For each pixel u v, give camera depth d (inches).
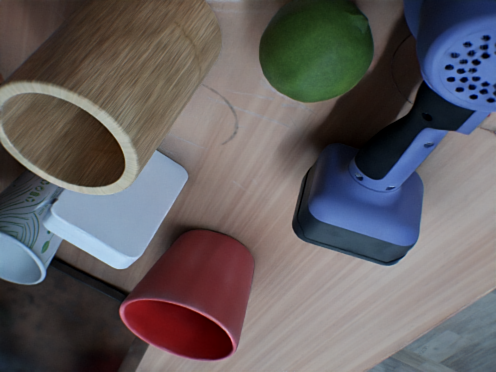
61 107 16.72
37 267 23.01
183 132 20.90
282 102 18.65
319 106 18.34
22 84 13.61
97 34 14.61
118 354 28.07
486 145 17.54
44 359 26.55
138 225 20.17
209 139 20.77
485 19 10.86
